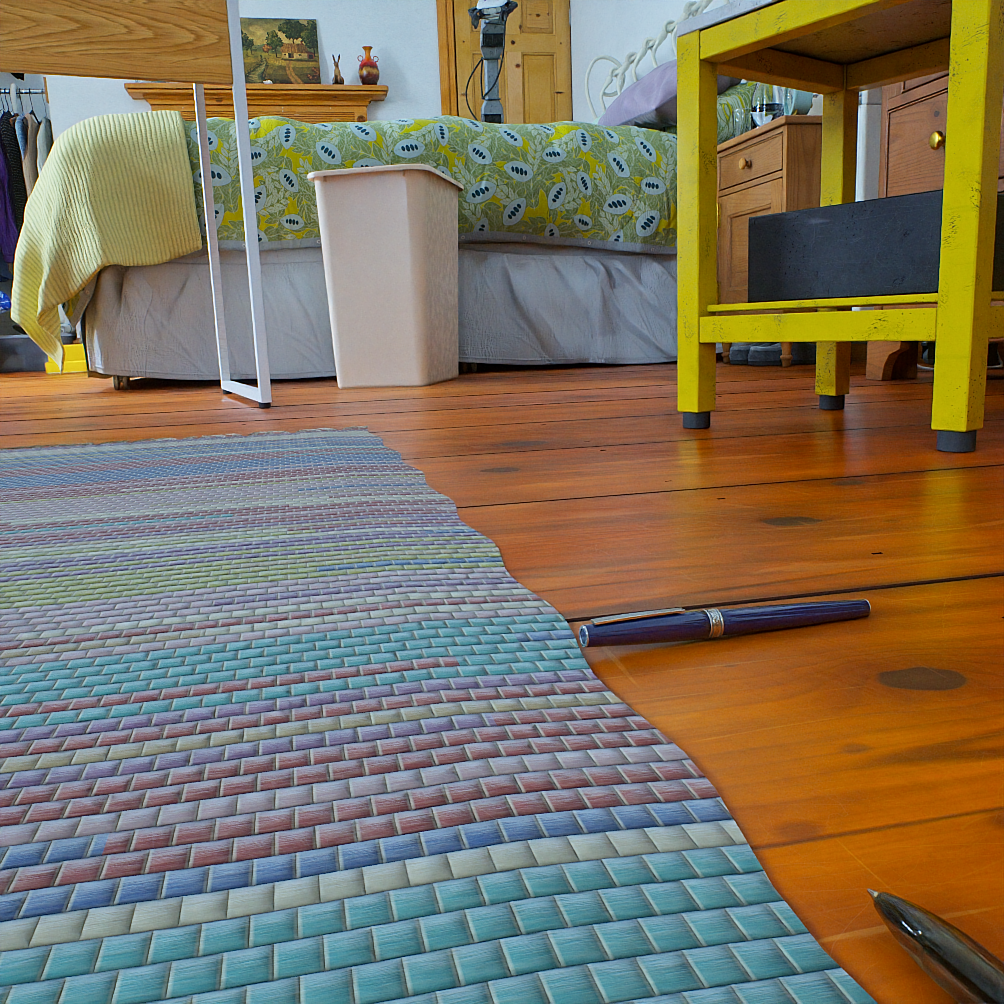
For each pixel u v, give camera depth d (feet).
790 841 0.771
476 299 8.728
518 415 4.531
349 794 0.845
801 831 0.785
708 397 3.663
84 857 0.756
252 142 7.999
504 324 8.818
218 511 2.243
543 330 8.801
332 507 2.240
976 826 0.781
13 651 1.275
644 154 8.720
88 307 8.083
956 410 2.783
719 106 9.080
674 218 8.847
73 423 5.082
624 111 9.596
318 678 1.132
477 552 1.772
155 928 0.661
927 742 0.937
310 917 0.668
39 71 4.761
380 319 7.007
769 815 0.812
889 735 0.957
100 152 7.693
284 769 0.899
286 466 2.960
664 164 8.767
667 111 8.977
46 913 0.682
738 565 1.631
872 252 3.138
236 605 1.450
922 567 1.571
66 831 0.798
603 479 2.579
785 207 7.466
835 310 4.101
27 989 0.601
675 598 1.452
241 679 1.138
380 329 7.025
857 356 8.643
